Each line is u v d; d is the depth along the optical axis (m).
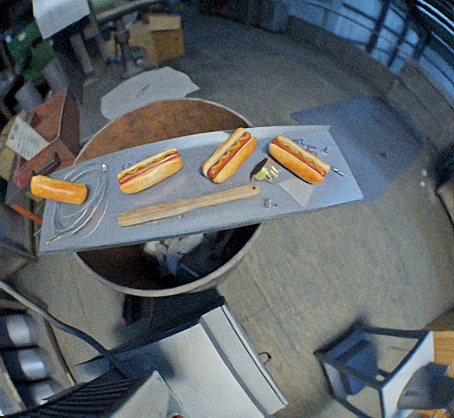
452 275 1.043
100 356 0.342
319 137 0.483
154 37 1.883
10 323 0.585
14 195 0.506
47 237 0.357
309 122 1.737
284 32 3.135
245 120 0.500
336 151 0.466
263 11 2.728
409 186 1.489
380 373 0.664
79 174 0.402
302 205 0.398
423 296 1.020
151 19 1.589
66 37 0.490
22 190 0.527
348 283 1.137
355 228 1.301
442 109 1.244
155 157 0.394
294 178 0.425
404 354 0.823
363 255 1.214
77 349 0.895
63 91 0.546
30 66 0.977
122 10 0.435
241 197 0.362
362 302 1.074
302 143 0.469
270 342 1.003
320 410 0.739
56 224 0.372
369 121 1.856
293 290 1.135
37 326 0.817
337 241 1.262
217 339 0.418
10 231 0.940
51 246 0.349
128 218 0.343
